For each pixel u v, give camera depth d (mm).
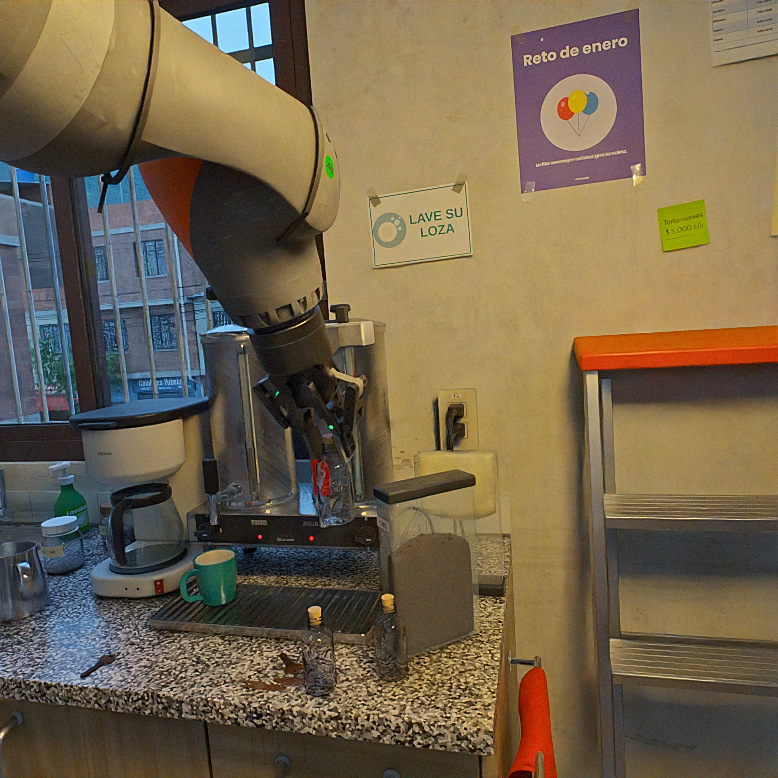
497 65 1055
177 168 448
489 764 657
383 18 1093
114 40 321
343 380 574
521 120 1056
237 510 983
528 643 1176
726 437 1039
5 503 1345
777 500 931
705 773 1122
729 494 1049
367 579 991
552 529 1135
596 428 956
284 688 703
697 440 1051
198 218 462
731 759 1106
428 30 1076
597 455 955
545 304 1086
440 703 657
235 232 466
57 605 972
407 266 1141
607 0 999
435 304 1136
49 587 1048
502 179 1077
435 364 1151
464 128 1082
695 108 987
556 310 1083
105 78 323
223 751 745
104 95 326
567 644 1156
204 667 761
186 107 361
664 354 911
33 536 1330
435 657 748
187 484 1102
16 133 318
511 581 1090
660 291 1035
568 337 1083
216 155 386
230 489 952
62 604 975
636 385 1065
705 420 1044
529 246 1080
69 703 746
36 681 756
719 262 1007
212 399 989
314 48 1132
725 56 963
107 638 853
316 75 1138
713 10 962
